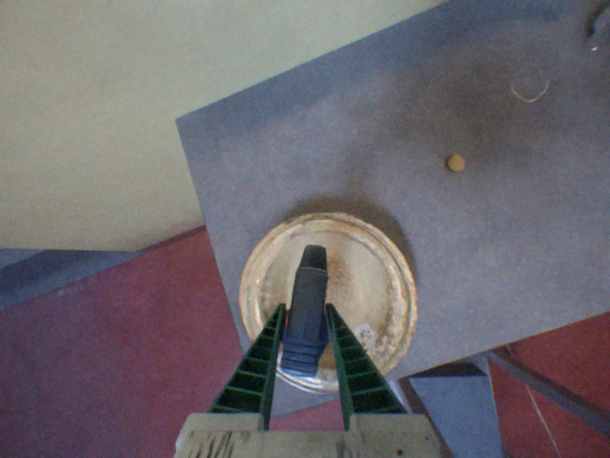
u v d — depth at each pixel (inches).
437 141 16.14
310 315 6.79
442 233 15.34
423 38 17.22
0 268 56.52
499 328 14.24
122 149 20.36
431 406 32.95
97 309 51.93
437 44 17.03
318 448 2.75
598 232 14.23
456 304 14.70
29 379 51.83
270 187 17.23
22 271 55.55
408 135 16.44
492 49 16.48
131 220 34.01
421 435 2.87
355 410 4.24
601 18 14.47
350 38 17.70
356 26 16.92
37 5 10.47
